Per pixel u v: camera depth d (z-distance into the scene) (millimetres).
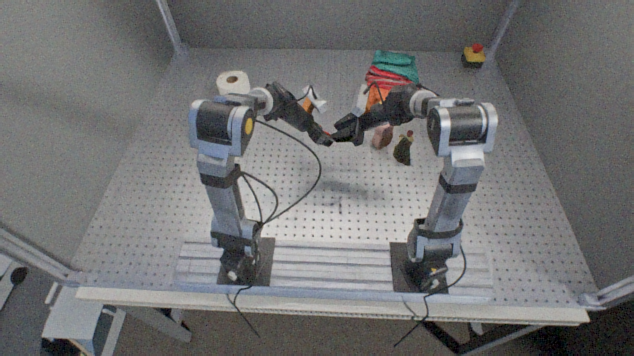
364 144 1102
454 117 514
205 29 1371
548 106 1022
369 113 814
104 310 9529
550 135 1009
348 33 1356
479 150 529
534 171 1026
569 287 815
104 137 995
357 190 997
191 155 1086
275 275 807
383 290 782
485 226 918
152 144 1117
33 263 725
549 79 1020
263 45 1419
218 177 546
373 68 1197
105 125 998
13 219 706
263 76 1320
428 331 1592
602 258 800
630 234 726
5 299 10794
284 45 1415
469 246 884
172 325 1372
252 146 1104
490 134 522
